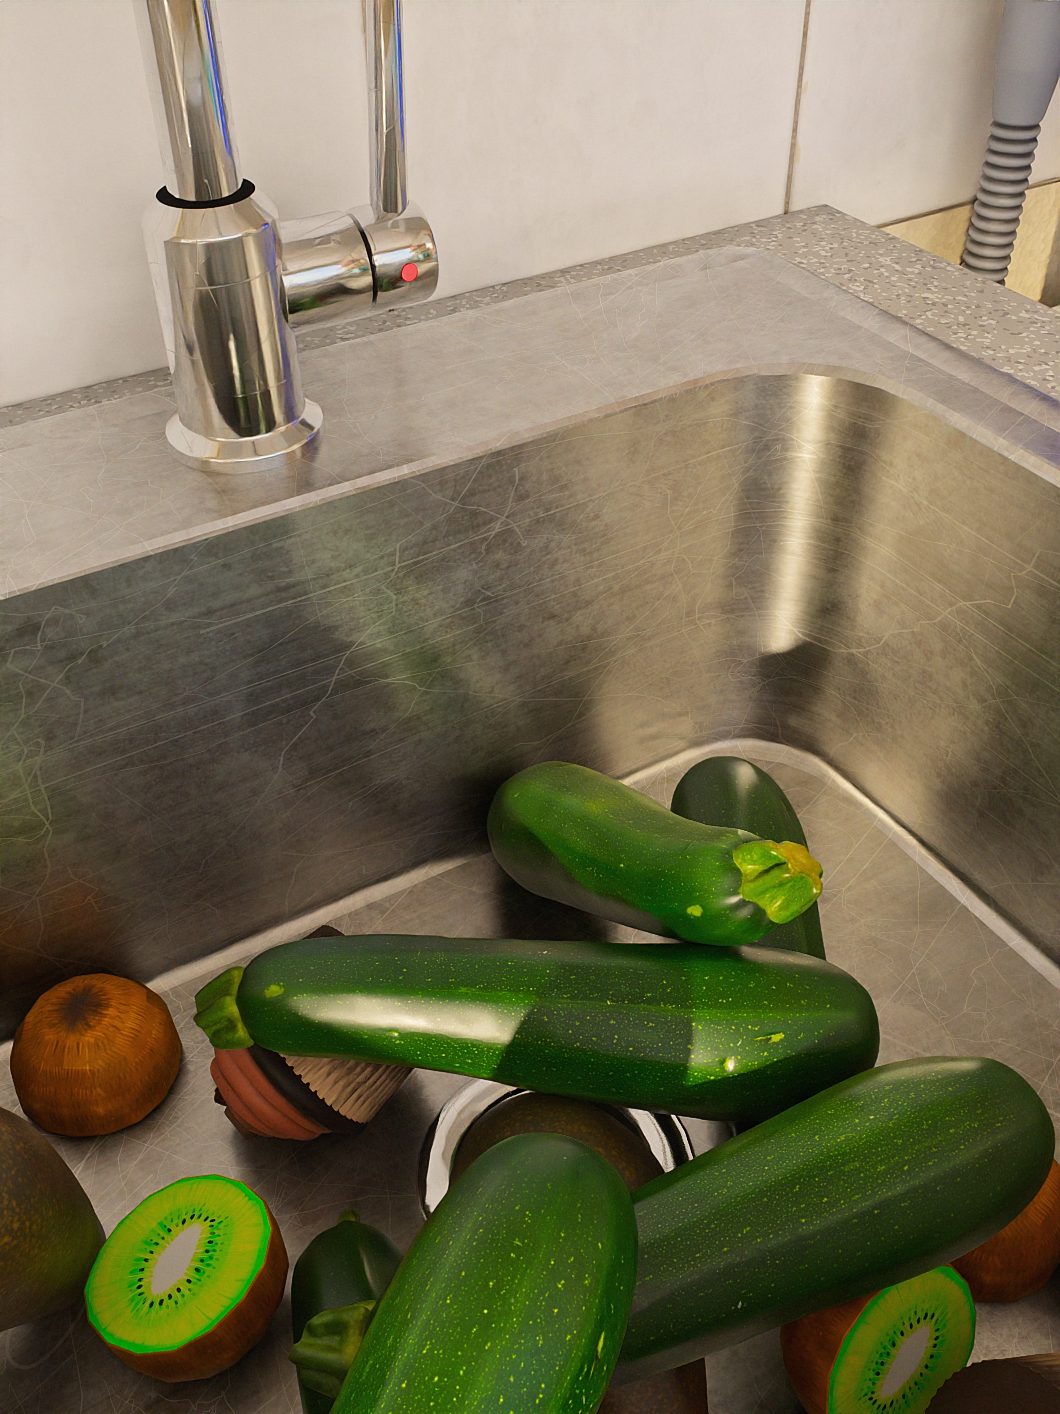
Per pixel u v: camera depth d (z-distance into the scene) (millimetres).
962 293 548
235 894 499
